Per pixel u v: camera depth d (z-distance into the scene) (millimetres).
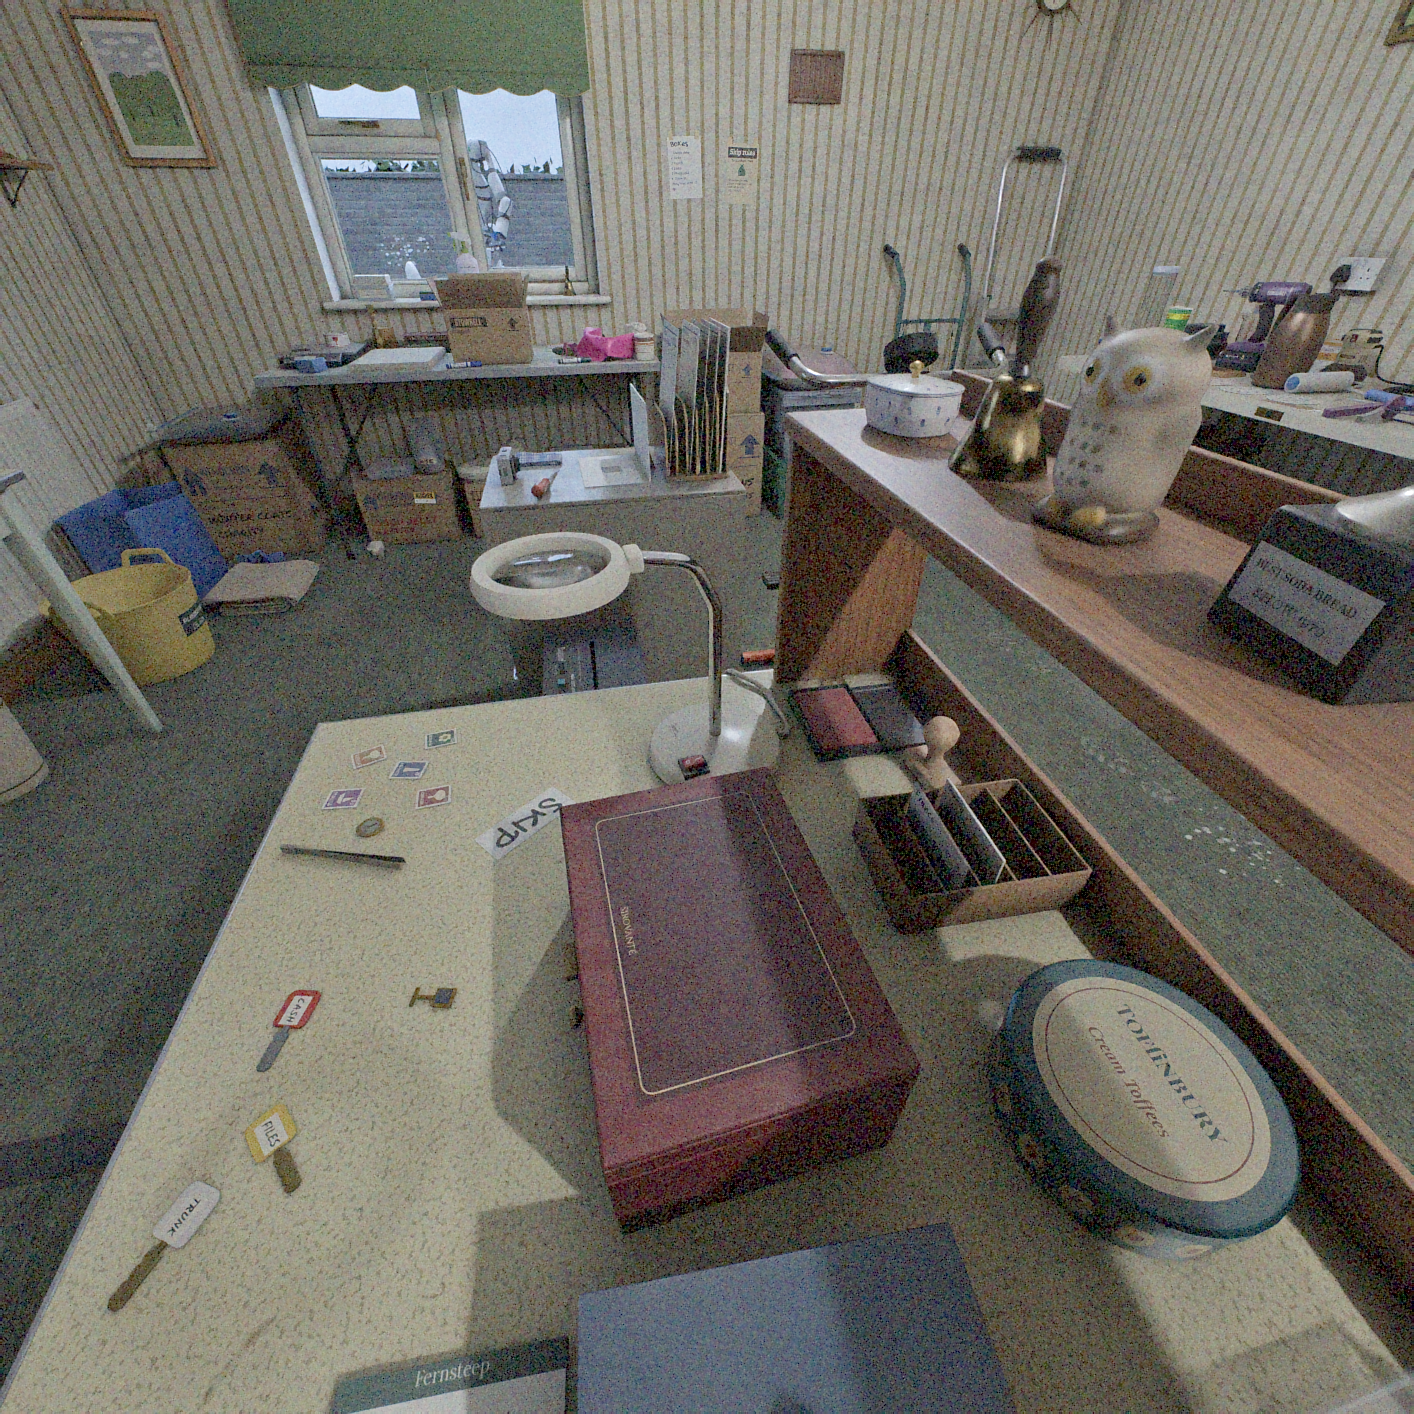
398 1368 299
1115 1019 377
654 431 1582
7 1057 1133
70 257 2502
